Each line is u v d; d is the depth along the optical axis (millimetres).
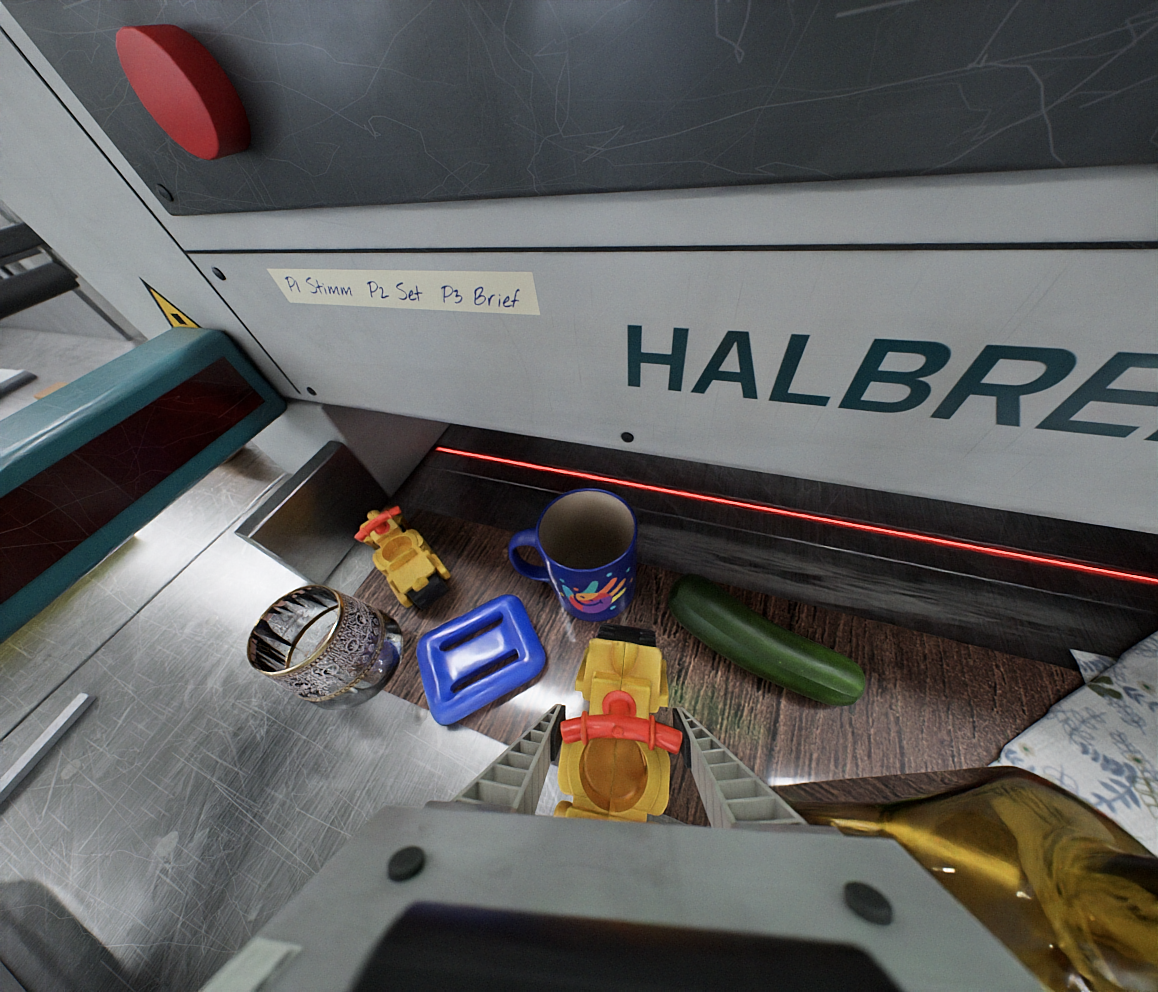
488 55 133
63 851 289
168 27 155
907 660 299
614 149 141
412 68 143
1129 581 318
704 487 434
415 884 62
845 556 362
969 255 135
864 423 196
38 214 288
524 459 499
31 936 261
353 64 148
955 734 267
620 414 247
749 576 361
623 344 207
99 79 186
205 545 471
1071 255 127
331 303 256
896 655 302
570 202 164
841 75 111
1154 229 117
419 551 364
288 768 306
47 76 200
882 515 384
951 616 317
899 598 332
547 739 141
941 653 299
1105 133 104
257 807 292
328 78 154
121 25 165
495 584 385
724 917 56
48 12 171
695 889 61
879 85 110
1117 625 299
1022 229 126
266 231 230
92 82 189
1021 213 123
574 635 343
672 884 62
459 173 165
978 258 135
